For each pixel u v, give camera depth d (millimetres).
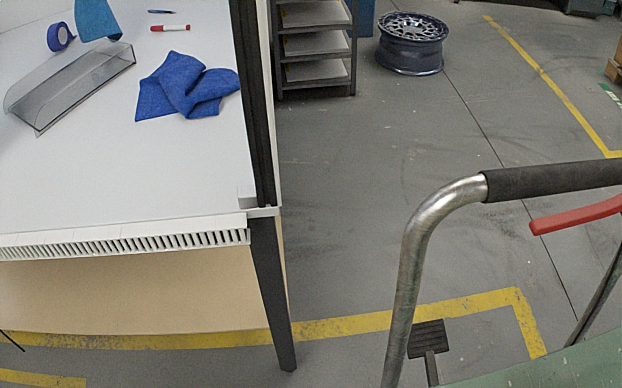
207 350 1280
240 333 1323
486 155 1880
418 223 401
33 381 1141
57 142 808
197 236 653
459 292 1400
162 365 1236
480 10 3142
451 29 2829
